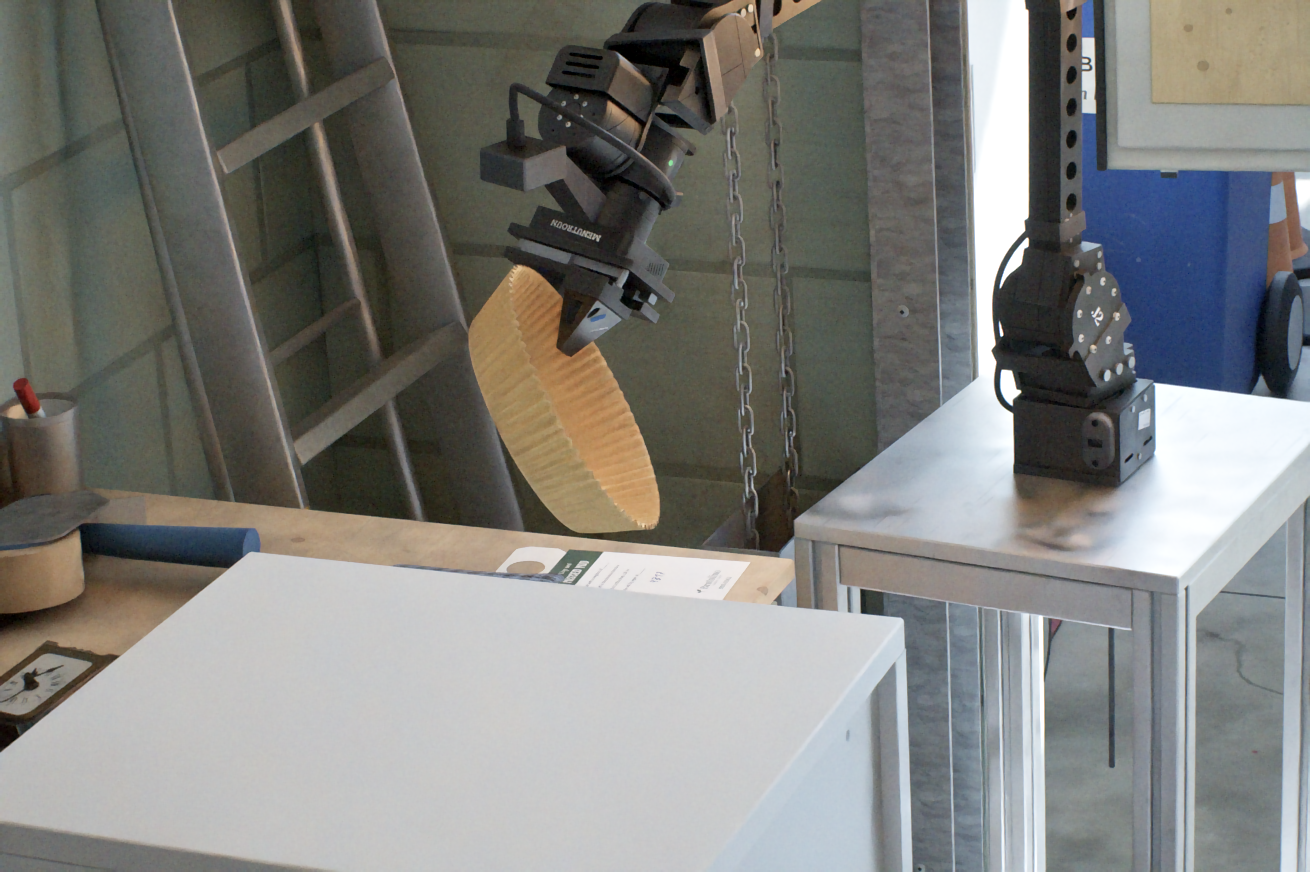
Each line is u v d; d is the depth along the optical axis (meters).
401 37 3.448
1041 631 3.630
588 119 2.305
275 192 3.486
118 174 3.195
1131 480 2.863
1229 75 4.685
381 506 3.657
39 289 3.085
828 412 3.413
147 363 3.278
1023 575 2.736
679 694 1.510
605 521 2.245
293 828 1.406
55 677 2.495
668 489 3.515
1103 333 2.820
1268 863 4.036
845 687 1.506
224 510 2.964
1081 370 2.815
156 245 3.120
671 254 3.417
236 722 1.507
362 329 3.442
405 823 1.405
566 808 1.410
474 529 2.889
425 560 2.830
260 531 2.912
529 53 3.399
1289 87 4.672
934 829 3.431
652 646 1.560
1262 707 4.443
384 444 3.629
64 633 2.727
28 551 2.725
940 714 3.381
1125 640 4.672
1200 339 5.197
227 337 3.085
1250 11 4.645
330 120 3.512
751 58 2.388
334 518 2.931
